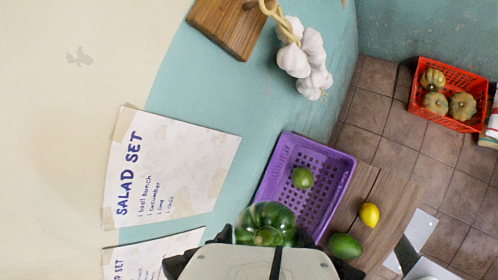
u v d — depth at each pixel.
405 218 0.312
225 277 0.077
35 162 0.101
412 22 0.565
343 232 0.401
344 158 0.390
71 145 0.132
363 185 0.398
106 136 0.163
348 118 1.136
